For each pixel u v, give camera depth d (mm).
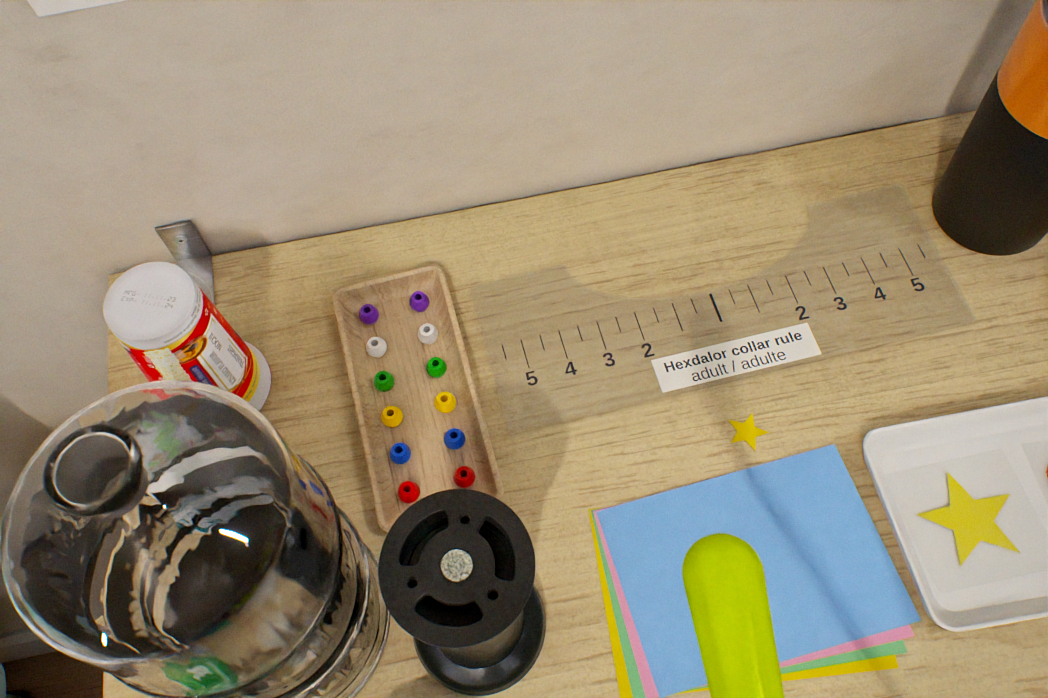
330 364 608
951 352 587
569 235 642
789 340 593
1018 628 513
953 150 655
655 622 521
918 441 558
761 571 277
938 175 647
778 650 512
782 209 642
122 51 491
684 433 573
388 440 577
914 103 656
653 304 614
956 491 544
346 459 577
